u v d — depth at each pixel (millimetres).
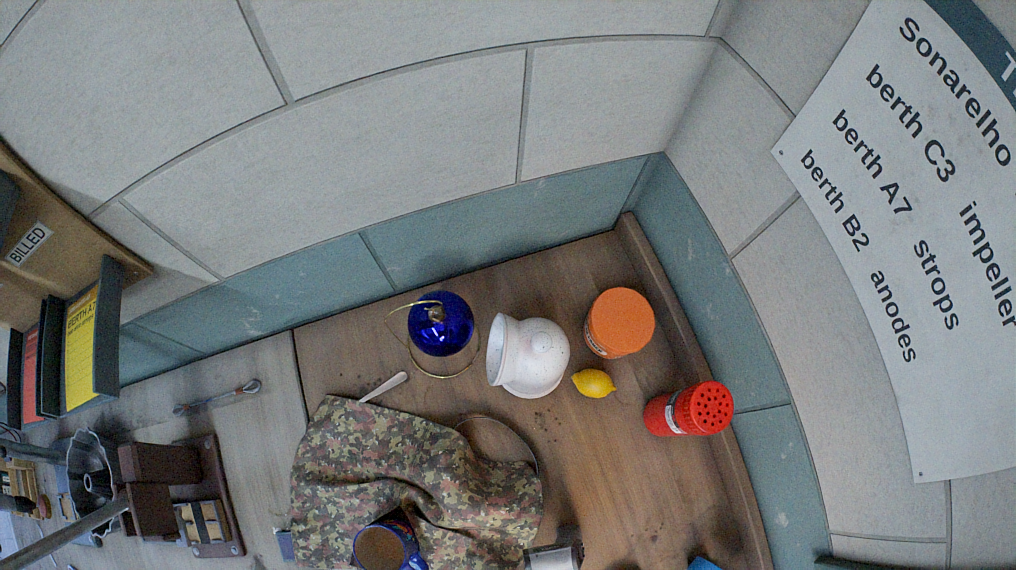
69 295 283
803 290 357
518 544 516
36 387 206
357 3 216
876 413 262
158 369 599
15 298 207
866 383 277
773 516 458
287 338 653
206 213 335
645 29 316
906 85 150
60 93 121
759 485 495
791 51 257
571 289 704
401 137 366
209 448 547
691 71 389
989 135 84
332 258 519
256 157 307
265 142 297
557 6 272
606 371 647
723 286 510
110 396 242
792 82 275
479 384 635
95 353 235
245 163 307
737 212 436
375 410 607
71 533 176
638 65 364
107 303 270
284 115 281
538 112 397
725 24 320
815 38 221
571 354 658
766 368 451
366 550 472
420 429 583
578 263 724
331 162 358
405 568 436
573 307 690
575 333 672
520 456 591
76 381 244
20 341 246
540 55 322
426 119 356
